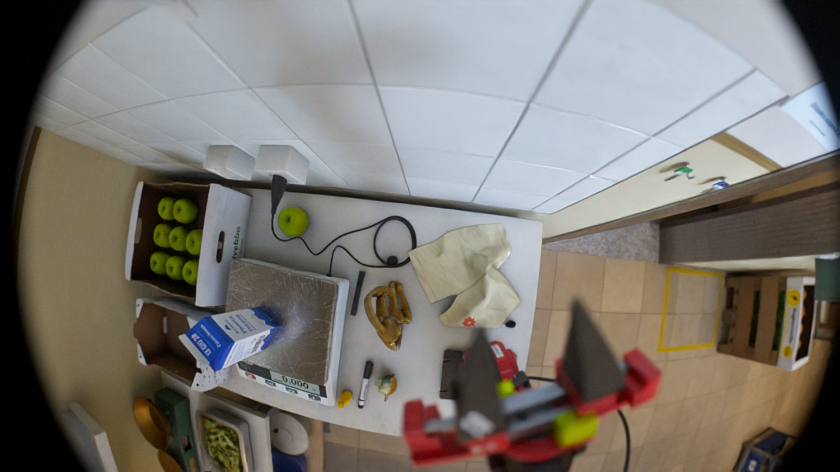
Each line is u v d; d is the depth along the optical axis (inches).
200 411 23.87
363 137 14.94
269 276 22.64
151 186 24.08
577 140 11.81
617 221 24.65
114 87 7.74
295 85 10.08
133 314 23.92
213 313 25.23
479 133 13.01
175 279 24.70
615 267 59.82
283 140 16.06
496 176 18.77
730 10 2.99
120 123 11.81
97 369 16.64
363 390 24.92
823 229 16.22
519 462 5.39
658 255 60.02
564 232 36.39
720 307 58.06
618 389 4.70
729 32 3.55
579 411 5.03
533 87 8.80
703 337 57.22
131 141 15.31
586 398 4.71
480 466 54.67
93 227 17.77
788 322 33.30
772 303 39.70
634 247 60.29
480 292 25.67
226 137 15.69
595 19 5.21
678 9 3.84
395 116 12.28
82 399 13.20
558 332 58.32
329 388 23.21
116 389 18.90
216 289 22.46
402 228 27.23
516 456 5.27
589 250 60.29
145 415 21.33
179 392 26.80
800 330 32.39
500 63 7.88
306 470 48.01
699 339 57.20
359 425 25.03
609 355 4.70
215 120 12.93
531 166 16.03
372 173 21.63
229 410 26.75
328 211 27.44
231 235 24.59
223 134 14.99
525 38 6.59
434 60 8.19
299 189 29.96
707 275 59.16
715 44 4.16
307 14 6.20
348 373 25.68
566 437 4.91
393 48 7.74
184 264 25.42
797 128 4.69
